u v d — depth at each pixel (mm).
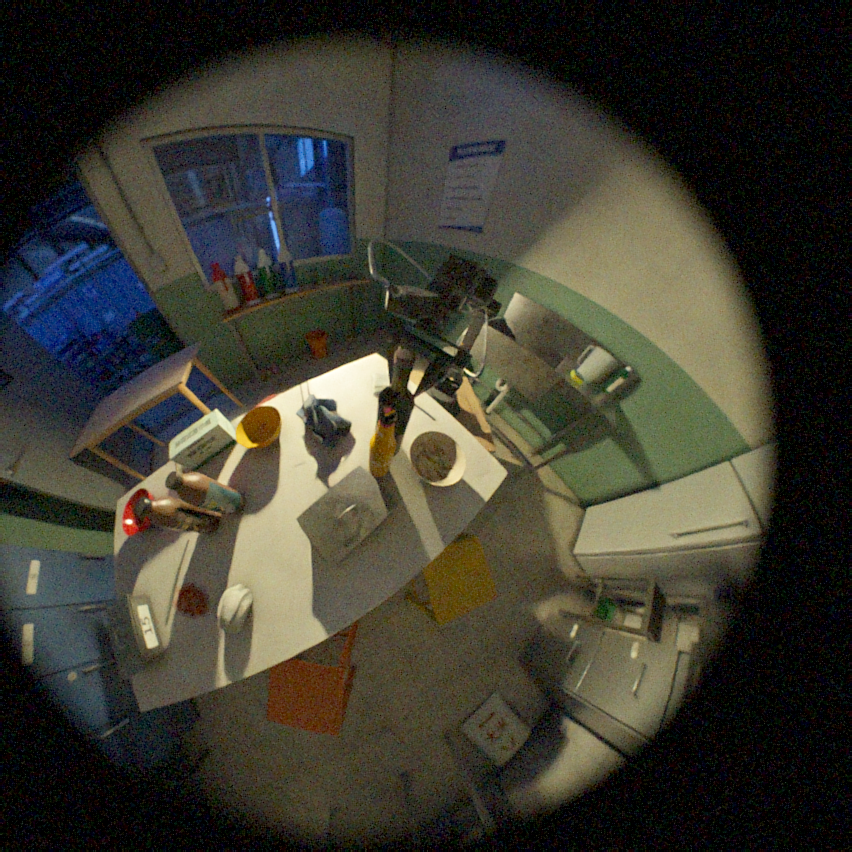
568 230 366
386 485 418
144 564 255
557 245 460
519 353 753
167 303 771
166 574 258
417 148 498
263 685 471
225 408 1535
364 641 664
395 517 378
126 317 2194
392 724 384
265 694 441
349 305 1843
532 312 808
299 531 356
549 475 1167
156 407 1601
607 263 318
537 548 874
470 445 479
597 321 514
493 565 856
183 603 232
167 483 203
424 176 654
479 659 558
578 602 611
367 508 329
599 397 557
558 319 693
